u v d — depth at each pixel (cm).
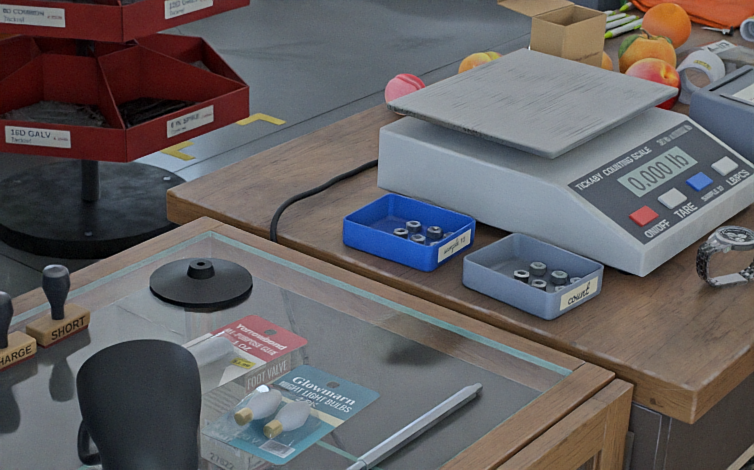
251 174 171.8
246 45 512.0
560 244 153.3
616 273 152.1
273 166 174.2
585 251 151.7
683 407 133.1
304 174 172.4
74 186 385.0
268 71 488.2
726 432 150.3
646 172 158.8
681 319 143.5
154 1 327.3
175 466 109.0
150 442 108.9
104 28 322.5
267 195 166.5
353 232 154.0
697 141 167.7
